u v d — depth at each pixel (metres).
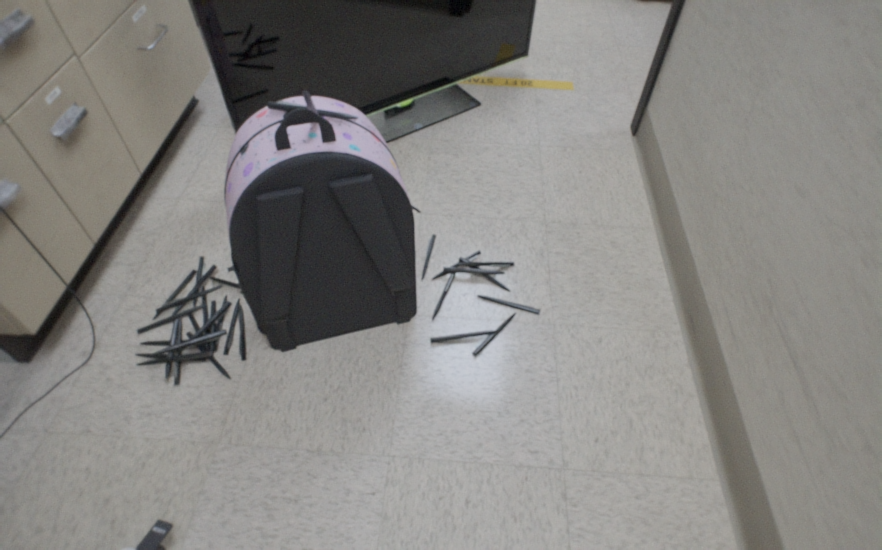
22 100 0.892
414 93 1.545
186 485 0.895
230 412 0.980
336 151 0.765
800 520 0.734
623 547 0.851
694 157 1.142
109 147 1.110
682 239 1.169
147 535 0.784
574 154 1.487
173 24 1.316
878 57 0.651
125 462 0.918
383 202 0.850
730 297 0.954
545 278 1.200
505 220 1.314
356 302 1.019
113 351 1.055
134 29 1.168
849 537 0.647
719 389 0.965
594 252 1.254
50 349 1.055
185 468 0.913
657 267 1.229
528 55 1.725
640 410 1.002
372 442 0.950
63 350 1.054
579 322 1.126
